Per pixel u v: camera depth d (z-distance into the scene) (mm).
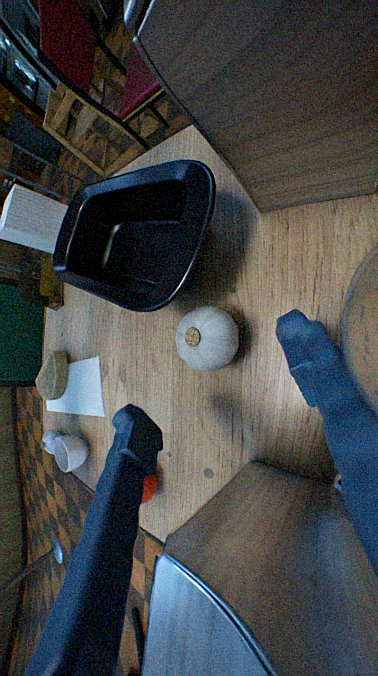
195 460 228
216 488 210
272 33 70
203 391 230
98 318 358
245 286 210
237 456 200
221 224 231
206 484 217
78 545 70
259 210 199
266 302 197
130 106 944
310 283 174
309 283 175
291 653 59
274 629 62
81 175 2277
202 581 74
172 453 248
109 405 325
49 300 448
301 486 147
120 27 2193
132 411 141
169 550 88
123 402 306
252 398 198
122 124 1063
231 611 65
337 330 159
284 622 64
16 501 2921
